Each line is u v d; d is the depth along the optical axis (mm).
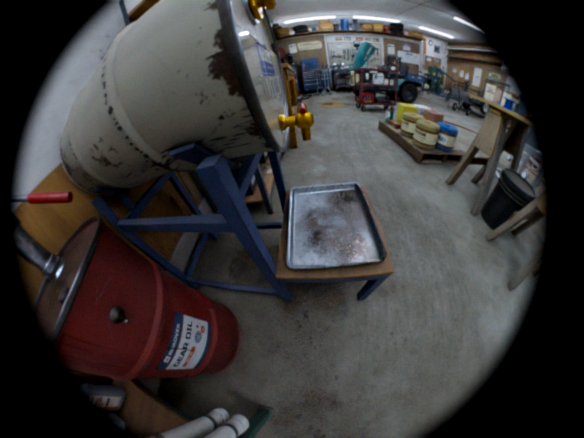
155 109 139
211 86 125
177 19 72
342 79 4974
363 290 520
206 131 178
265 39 251
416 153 1135
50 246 176
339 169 1283
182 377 303
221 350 428
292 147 1717
